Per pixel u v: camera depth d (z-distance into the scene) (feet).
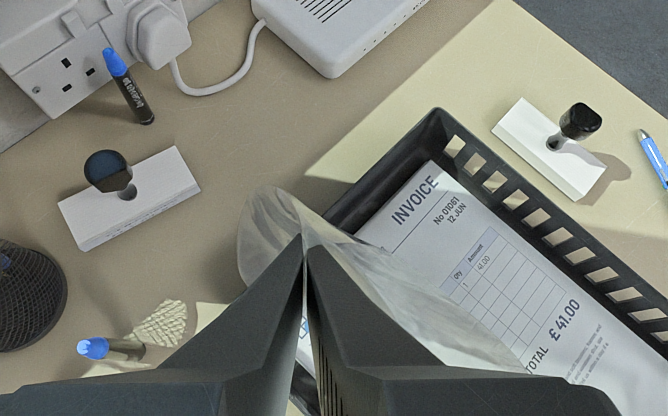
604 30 4.901
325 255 0.364
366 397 0.195
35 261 1.114
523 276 1.300
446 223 1.329
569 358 1.237
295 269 0.338
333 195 1.395
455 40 1.638
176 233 1.309
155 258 1.280
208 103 1.455
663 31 4.979
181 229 1.314
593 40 4.840
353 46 1.447
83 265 1.254
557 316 1.272
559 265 1.374
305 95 1.500
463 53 1.622
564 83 1.624
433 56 1.604
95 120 1.397
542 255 1.327
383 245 1.288
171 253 1.289
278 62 1.532
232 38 1.545
